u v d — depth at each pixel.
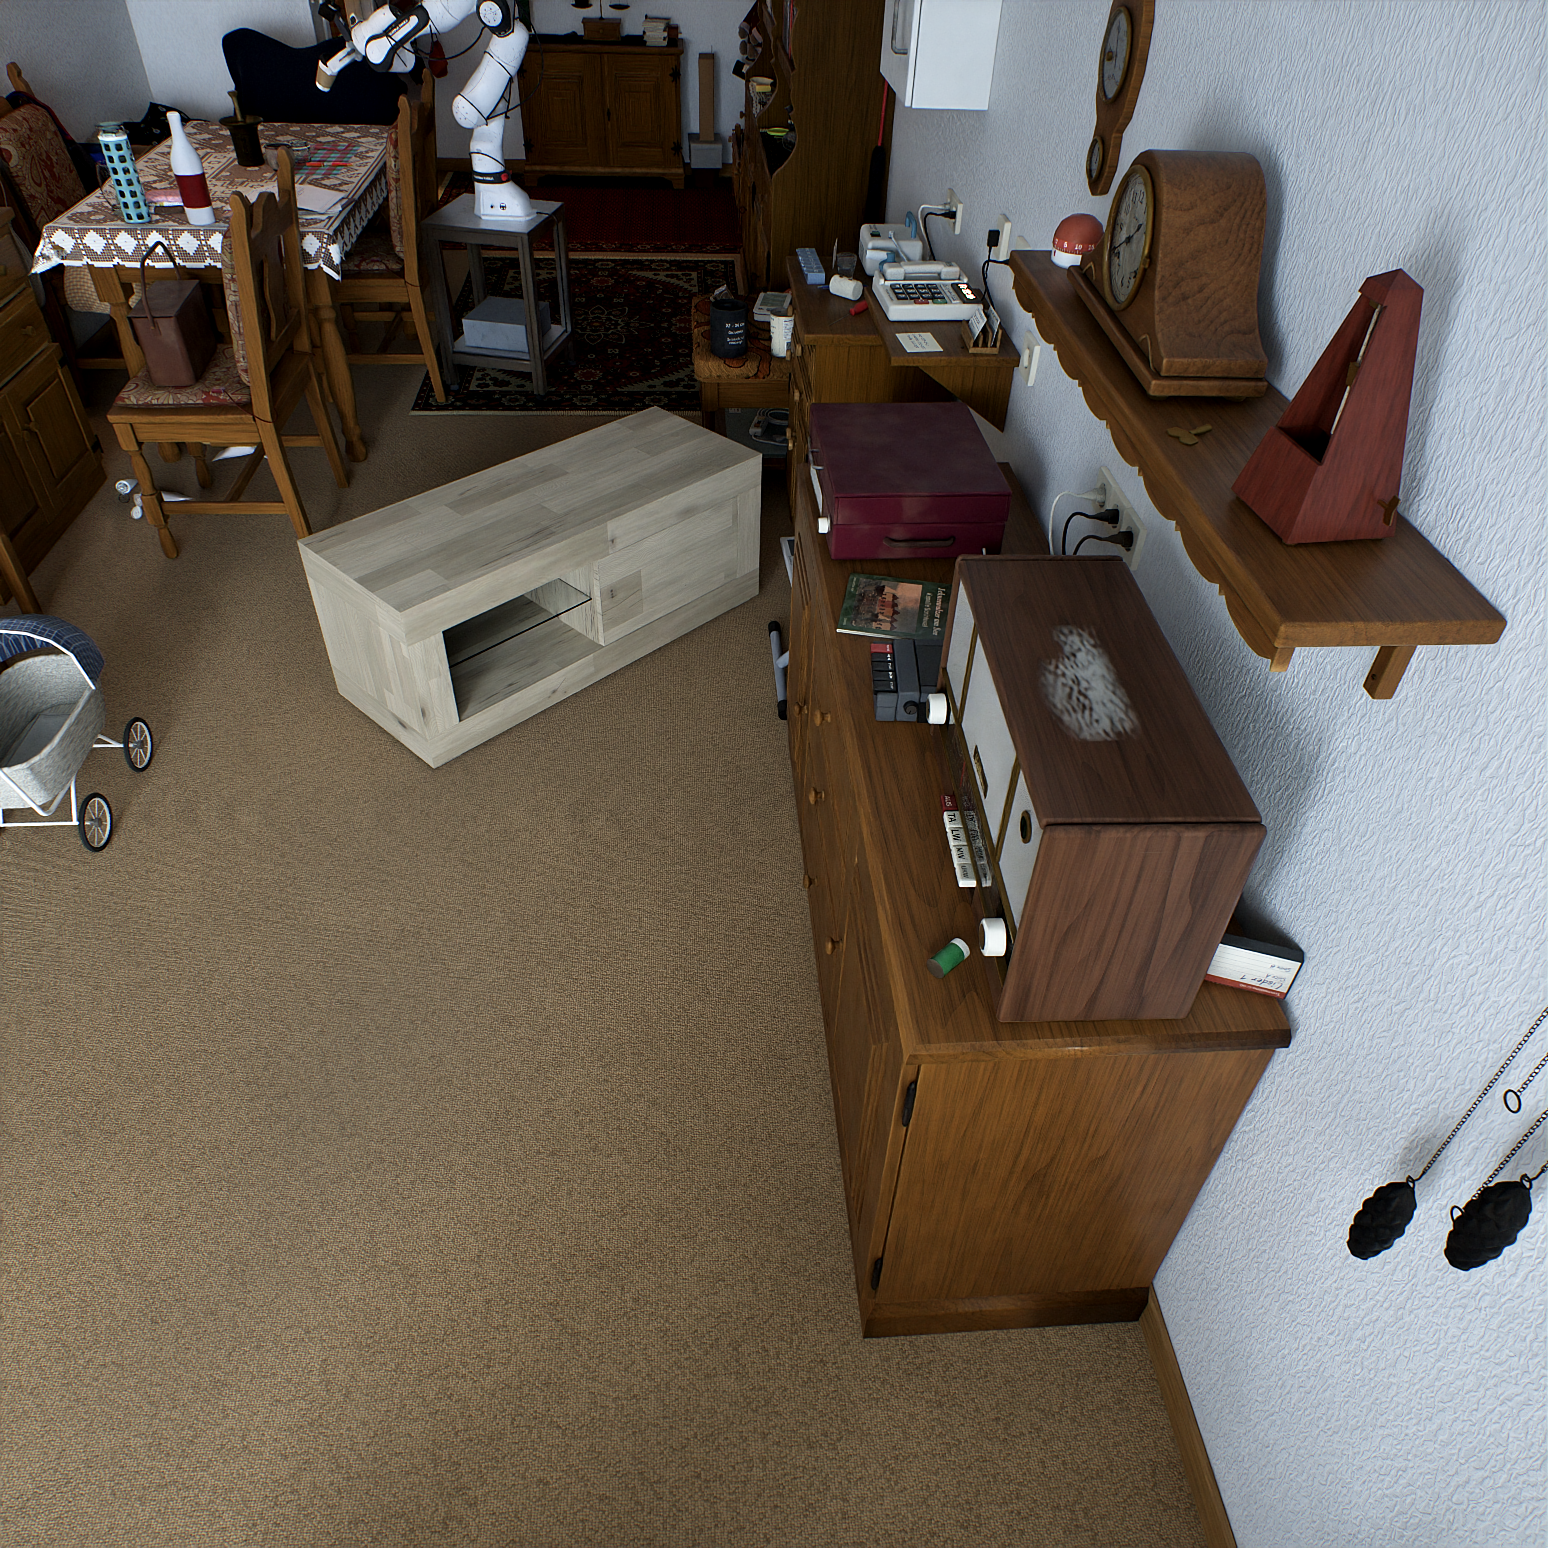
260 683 2.923
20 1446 1.590
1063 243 1.607
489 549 2.597
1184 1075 1.351
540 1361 1.700
